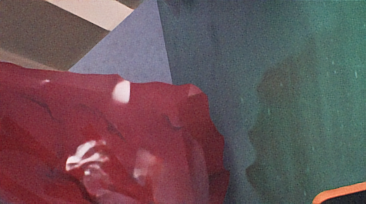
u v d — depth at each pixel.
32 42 0.056
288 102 0.269
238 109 0.338
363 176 0.215
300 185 0.273
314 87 0.241
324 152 0.243
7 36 0.054
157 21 0.488
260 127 0.309
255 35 0.292
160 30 0.488
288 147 0.278
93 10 0.057
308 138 0.255
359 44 0.201
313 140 0.251
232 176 0.373
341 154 0.229
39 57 0.058
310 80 0.243
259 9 0.281
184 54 0.432
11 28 0.054
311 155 0.255
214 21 0.351
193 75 0.419
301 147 0.264
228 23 0.327
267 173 0.312
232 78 0.338
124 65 0.485
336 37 0.216
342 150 0.227
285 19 0.255
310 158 0.257
